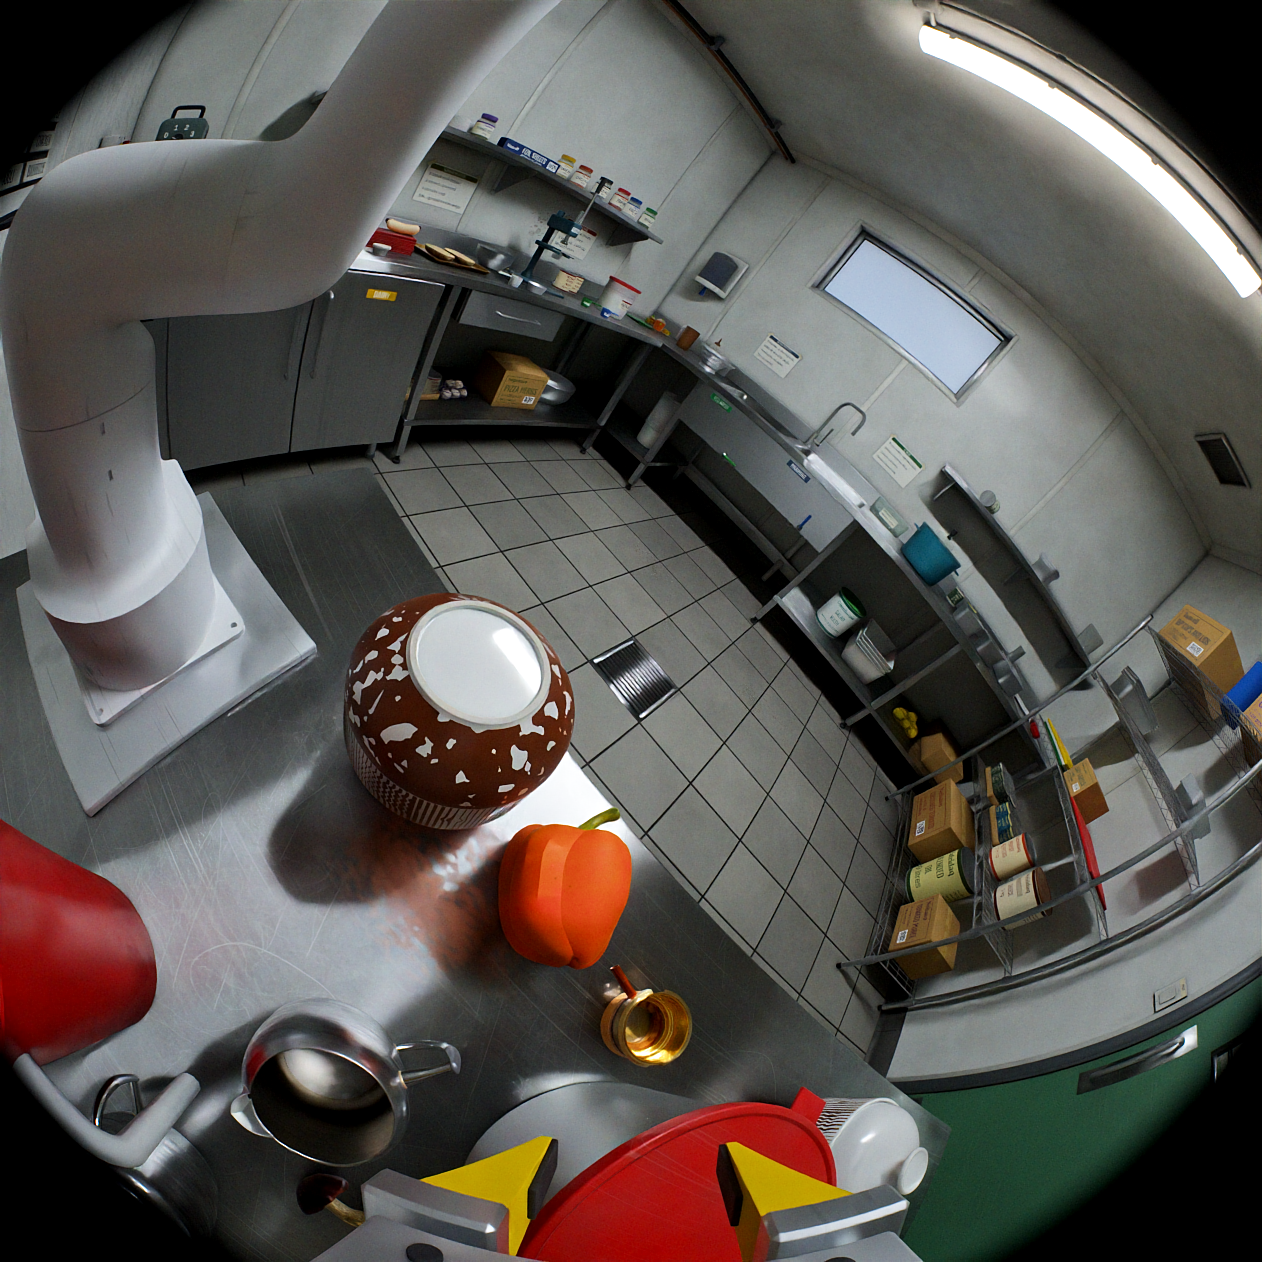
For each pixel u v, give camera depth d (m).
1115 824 0.897
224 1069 0.076
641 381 3.122
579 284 2.000
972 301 1.590
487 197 1.392
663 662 1.877
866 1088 0.211
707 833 1.418
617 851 0.218
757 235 2.190
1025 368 1.547
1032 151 0.426
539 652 0.216
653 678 1.782
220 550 0.248
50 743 0.105
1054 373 1.435
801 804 1.755
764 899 1.337
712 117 1.414
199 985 0.101
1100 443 1.374
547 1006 0.196
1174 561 1.177
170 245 0.057
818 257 2.038
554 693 0.210
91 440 0.081
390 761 0.165
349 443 1.481
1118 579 1.496
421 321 1.263
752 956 1.159
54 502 0.078
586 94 1.061
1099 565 1.573
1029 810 1.472
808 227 1.976
